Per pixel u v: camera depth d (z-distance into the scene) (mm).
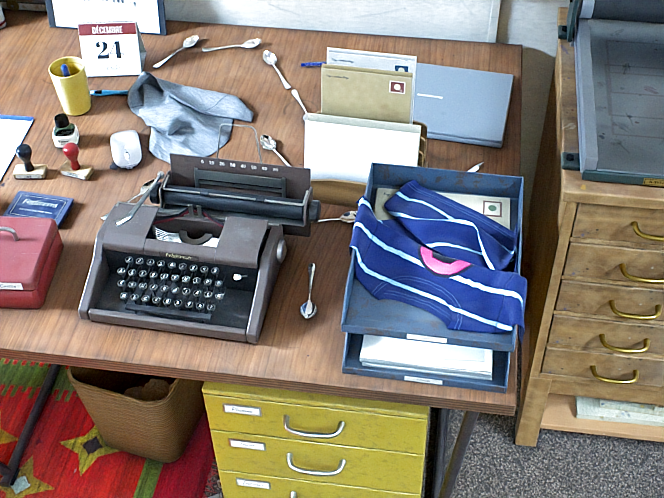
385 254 1545
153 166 1885
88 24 2042
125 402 2073
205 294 1580
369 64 1724
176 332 1592
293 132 1951
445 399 1495
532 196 2424
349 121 1735
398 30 2189
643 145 1702
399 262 1538
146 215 1647
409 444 1692
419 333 1427
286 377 1525
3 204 1816
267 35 2195
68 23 2219
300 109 2003
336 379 1520
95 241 1630
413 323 1459
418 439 1677
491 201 1631
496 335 1440
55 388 2416
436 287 1505
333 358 1549
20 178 1863
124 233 1618
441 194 1645
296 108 2005
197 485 2217
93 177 1865
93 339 1585
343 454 1748
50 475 2243
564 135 1775
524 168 2425
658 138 1715
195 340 1580
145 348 1570
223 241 1600
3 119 1991
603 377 2003
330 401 1645
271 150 1904
